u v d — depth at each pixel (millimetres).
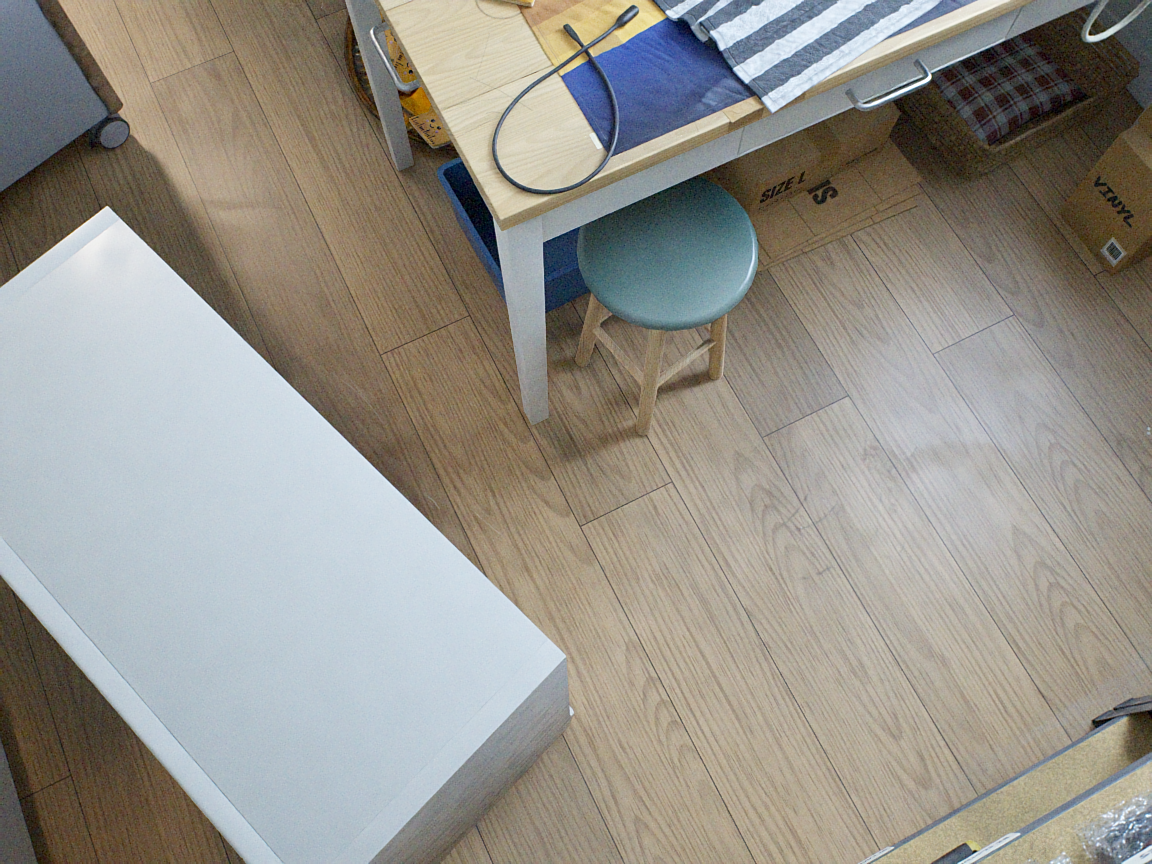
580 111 1300
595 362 2000
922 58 1429
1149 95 2174
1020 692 1780
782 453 1934
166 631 1059
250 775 1010
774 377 1988
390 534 1095
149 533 1096
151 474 1119
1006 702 1774
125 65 2250
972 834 1589
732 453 1934
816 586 1845
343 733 1024
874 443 1940
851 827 1704
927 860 1576
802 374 1990
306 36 2277
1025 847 1229
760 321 2030
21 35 1835
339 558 1086
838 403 1969
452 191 1949
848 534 1879
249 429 1137
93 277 1204
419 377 1989
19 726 1763
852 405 1967
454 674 1044
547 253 2080
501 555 1866
